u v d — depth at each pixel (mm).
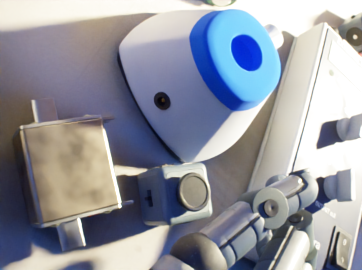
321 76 299
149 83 234
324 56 307
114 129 244
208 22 210
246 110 226
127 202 217
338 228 274
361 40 381
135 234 238
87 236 222
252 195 155
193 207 215
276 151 280
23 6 227
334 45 317
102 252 224
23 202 207
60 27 237
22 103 217
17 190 206
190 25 219
